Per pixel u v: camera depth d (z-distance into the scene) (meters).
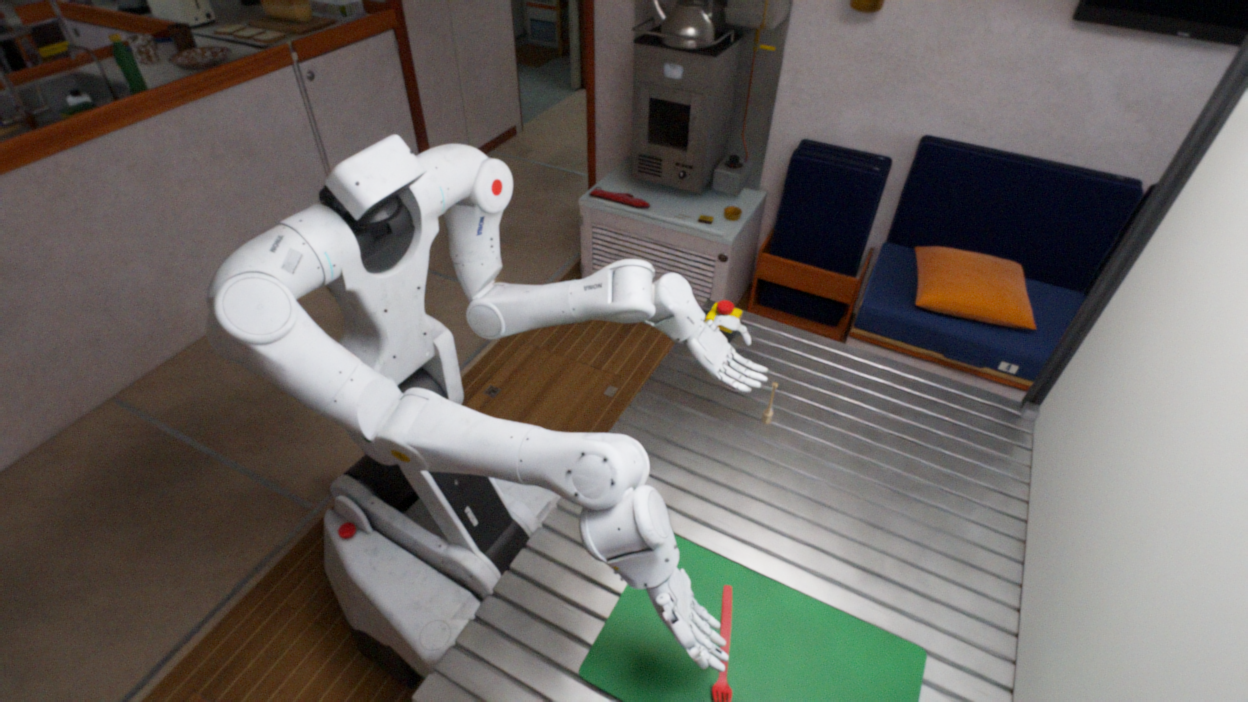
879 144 2.322
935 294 1.989
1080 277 2.178
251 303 0.771
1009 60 1.983
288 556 1.868
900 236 2.386
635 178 2.692
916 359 2.122
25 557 1.835
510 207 3.425
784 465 1.223
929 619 0.998
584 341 2.620
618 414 2.323
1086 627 0.778
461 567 1.368
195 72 2.346
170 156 2.245
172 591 1.774
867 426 1.313
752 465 1.220
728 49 2.159
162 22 2.730
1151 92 1.866
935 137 2.175
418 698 0.895
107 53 2.461
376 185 0.846
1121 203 1.987
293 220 0.847
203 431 2.215
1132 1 1.680
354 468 1.543
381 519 1.471
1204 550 0.604
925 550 1.090
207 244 2.480
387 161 0.867
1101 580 0.786
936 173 2.190
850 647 0.959
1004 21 1.928
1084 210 2.048
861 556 1.079
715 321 1.226
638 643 0.958
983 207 2.186
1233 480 0.599
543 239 3.193
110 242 2.155
